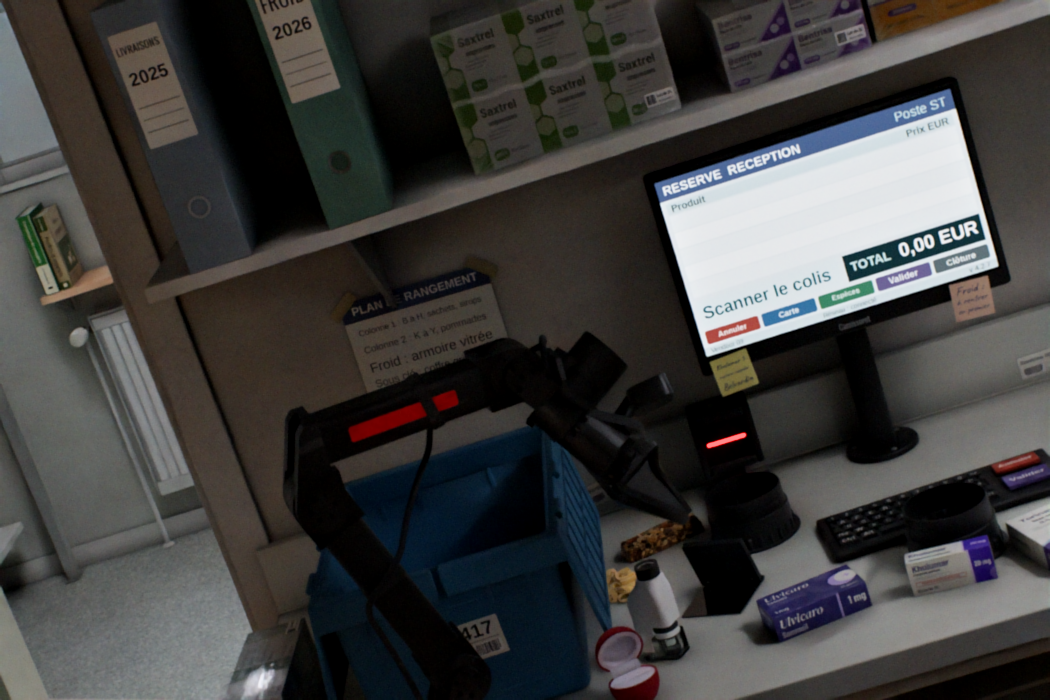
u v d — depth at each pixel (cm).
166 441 610.5
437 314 273.0
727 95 242.4
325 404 277.1
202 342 274.2
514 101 242.3
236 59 262.5
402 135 265.9
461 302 272.5
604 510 279.9
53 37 260.2
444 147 266.5
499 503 262.3
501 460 260.6
